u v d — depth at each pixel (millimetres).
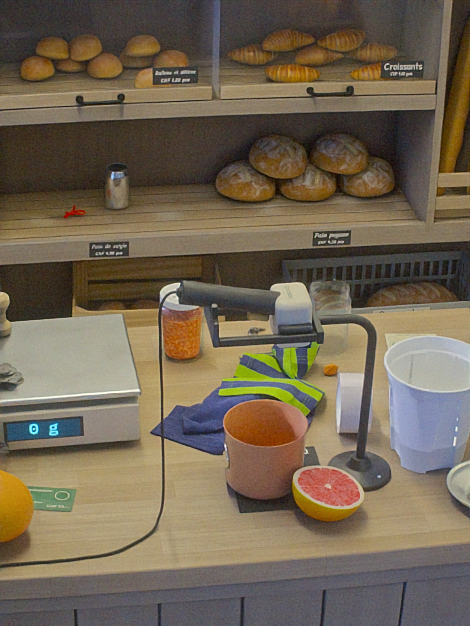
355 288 4184
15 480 1933
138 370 2356
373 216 3782
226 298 1921
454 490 2073
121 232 3668
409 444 2104
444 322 2516
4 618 2004
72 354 2207
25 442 2126
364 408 2060
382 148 3967
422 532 2004
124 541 1972
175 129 3842
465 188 3954
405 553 1977
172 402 2277
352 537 1992
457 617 2143
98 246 3591
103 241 3586
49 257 3585
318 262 4085
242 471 2030
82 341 2241
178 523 2010
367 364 2023
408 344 2148
